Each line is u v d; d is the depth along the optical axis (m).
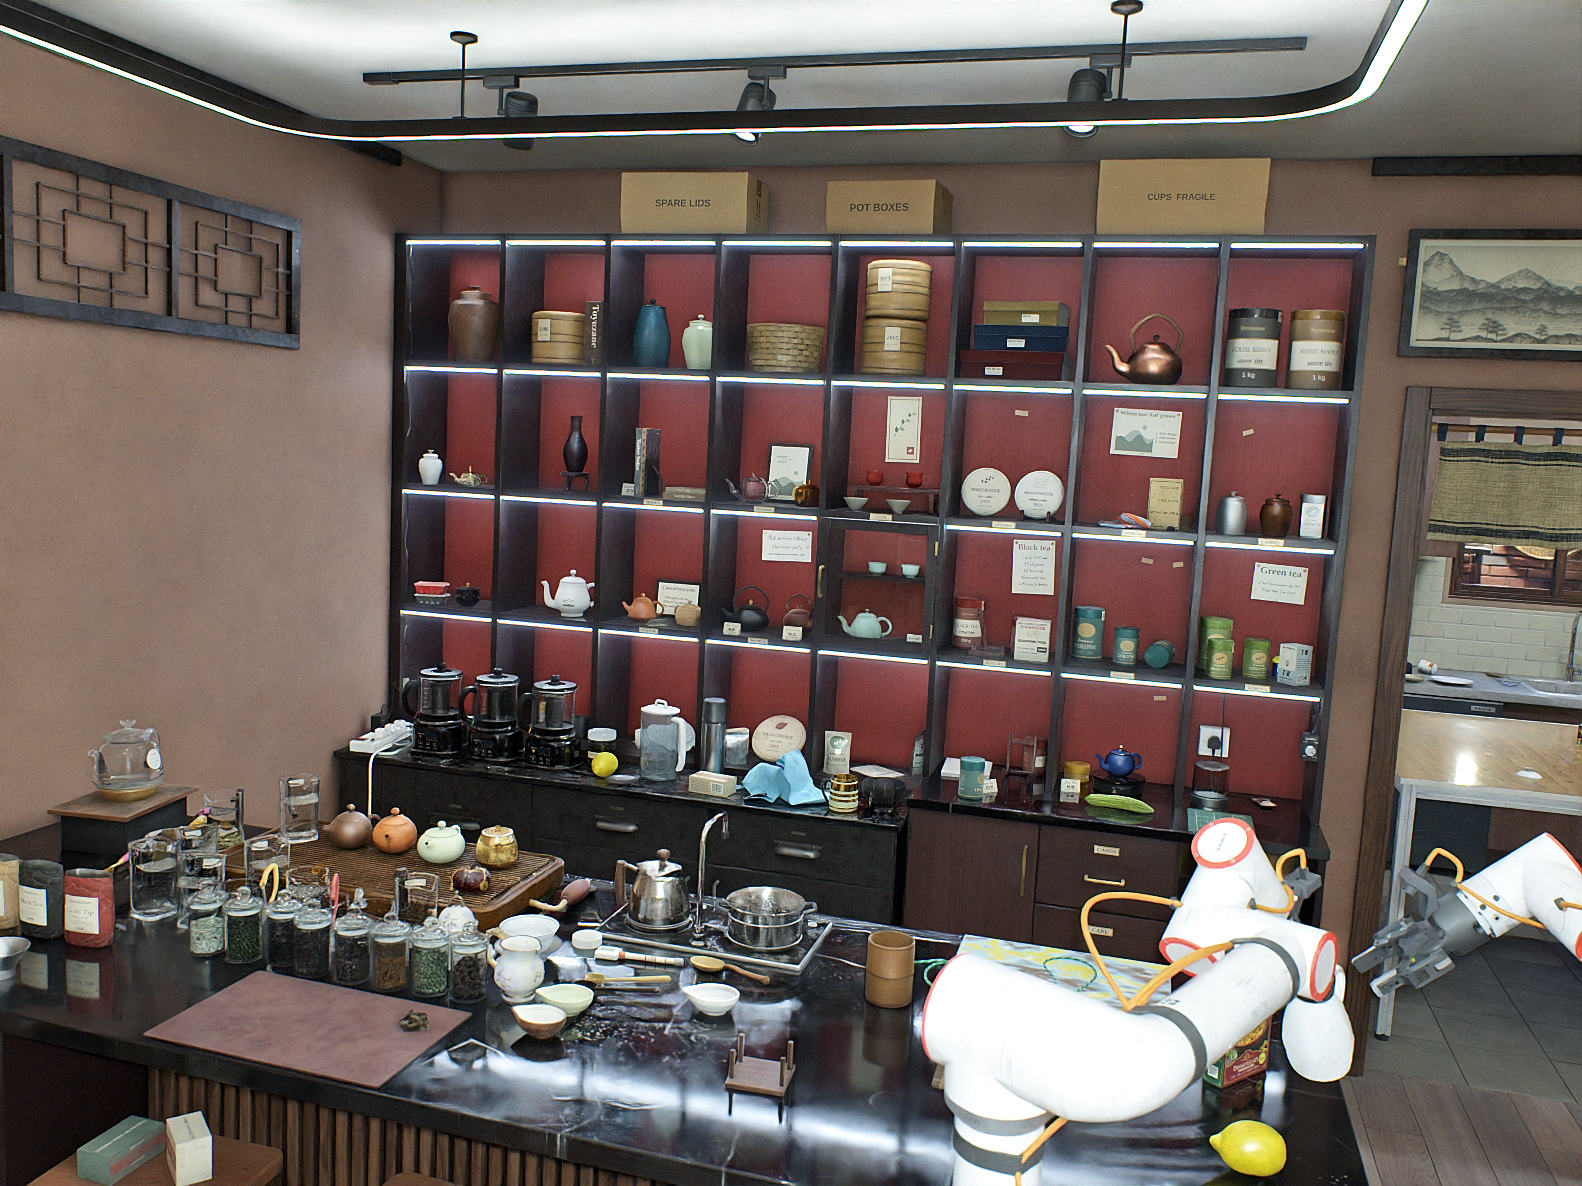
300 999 2.206
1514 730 4.912
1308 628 3.806
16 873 2.446
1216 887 1.554
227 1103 2.443
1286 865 3.895
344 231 3.990
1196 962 1.535
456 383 4.537
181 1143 2.111
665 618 4.341
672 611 4.350
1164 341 3.846
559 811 3.941
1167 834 3.468
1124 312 3.871
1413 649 6.398
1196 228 3.553
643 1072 2.019
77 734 3.143
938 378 3.779
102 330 3.119
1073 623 4.001
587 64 3.104
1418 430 3.676
